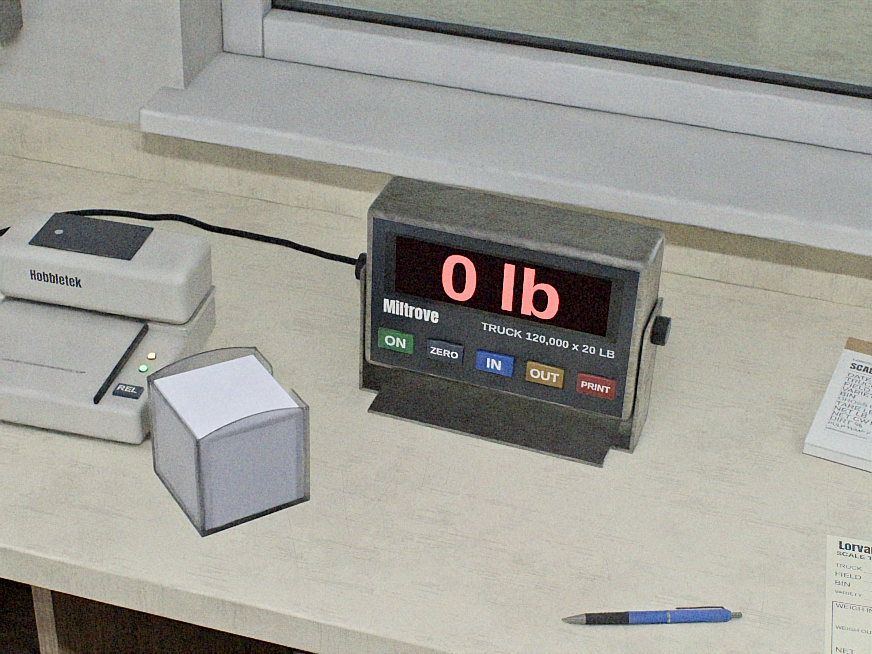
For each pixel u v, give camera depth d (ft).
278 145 5.563
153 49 5.729
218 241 5.614
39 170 5.989
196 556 4.265
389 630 4.065
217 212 5.781
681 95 5.642
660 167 5.429
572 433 4.756
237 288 5.366
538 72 5.747
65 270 4.824
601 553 4.339
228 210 5.796
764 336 5.253
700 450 4.734
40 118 5.942
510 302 4.545
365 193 5.725
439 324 4.667
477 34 5.842
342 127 5.581
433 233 4.511
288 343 5.110
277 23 5.931
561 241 4.426
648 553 4.347
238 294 5.336
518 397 4.720
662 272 5.560
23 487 4.470
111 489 4.479
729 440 4.780
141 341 4.825
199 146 5.814
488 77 5.811
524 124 5.657
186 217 5.698
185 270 4.783
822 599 4.222
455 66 5.824
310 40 5.930
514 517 4.449
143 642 5.299
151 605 4.230
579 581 4.244
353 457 4.641
